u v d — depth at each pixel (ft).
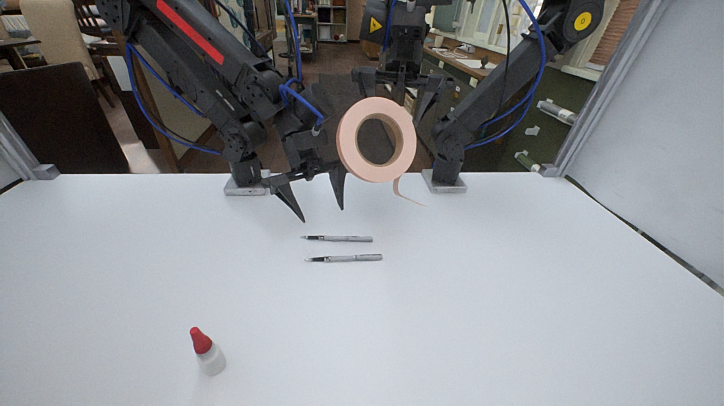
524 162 5.438
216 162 7.721
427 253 1.566
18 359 1.039
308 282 1.373
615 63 1.822
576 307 1.317
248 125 1.735
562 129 4.823
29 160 1.962
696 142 1.522
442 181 2.076
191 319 1.193
